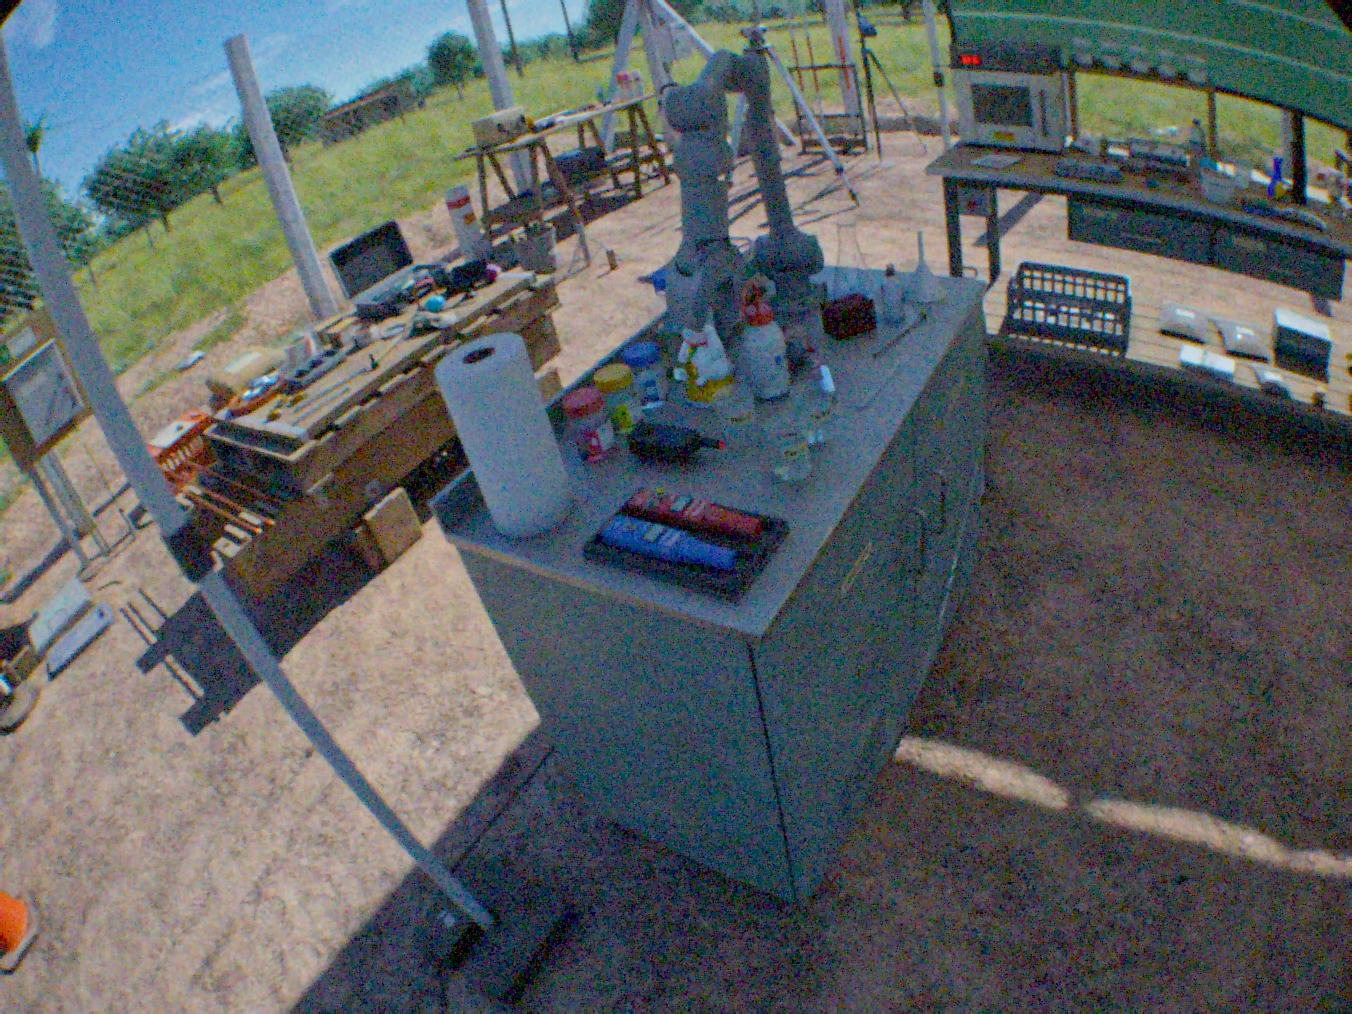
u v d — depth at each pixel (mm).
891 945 1167
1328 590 1431
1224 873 1040
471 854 1487
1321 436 1878
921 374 1082
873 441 972
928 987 1084
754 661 810
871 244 3749
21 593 2970
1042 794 1317
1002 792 1348
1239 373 1899
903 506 1100
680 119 891
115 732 1974
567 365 3233
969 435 1404
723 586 797
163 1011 1183
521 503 929
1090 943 1048
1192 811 1168
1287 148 3538
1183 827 1151
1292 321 1883
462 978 1256
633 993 1192
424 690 1895
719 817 1124
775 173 1157
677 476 997
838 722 1064
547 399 2804
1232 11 1508
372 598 2245
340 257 2647
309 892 1449
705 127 898
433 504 979
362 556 2436
